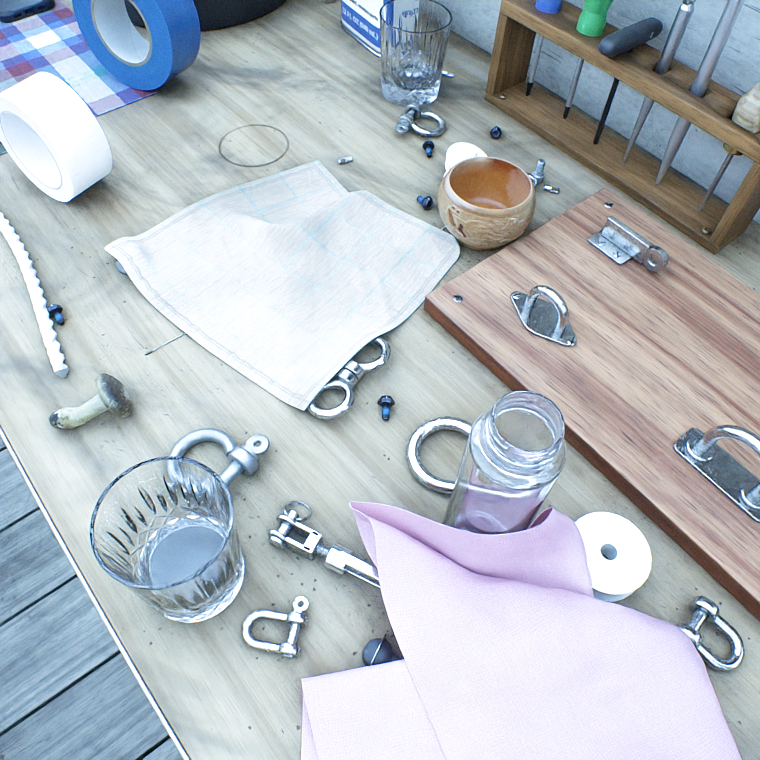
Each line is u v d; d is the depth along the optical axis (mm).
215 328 543
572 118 718
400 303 566
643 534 454
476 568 411
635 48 609
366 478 472
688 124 596
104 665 1222
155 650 400
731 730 383
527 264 574
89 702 1184
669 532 450
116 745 1146
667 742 353
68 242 598
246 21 830
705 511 445
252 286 571
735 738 380
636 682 371
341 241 606
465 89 760
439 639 380
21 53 780
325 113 723
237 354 529
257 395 509
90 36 712
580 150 684
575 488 473
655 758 347
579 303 550
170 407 500
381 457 482
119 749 1142
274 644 397
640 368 514
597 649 381
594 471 481
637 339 530
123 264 564
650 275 572
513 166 594
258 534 445
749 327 542
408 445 479
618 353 521
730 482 455
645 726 358
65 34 807
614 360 517
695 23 589
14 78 748
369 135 702
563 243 591
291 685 392
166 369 520
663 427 483
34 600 1287
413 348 540
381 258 594
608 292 559
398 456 483
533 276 566
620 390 501
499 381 524
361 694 375
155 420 493
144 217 619
